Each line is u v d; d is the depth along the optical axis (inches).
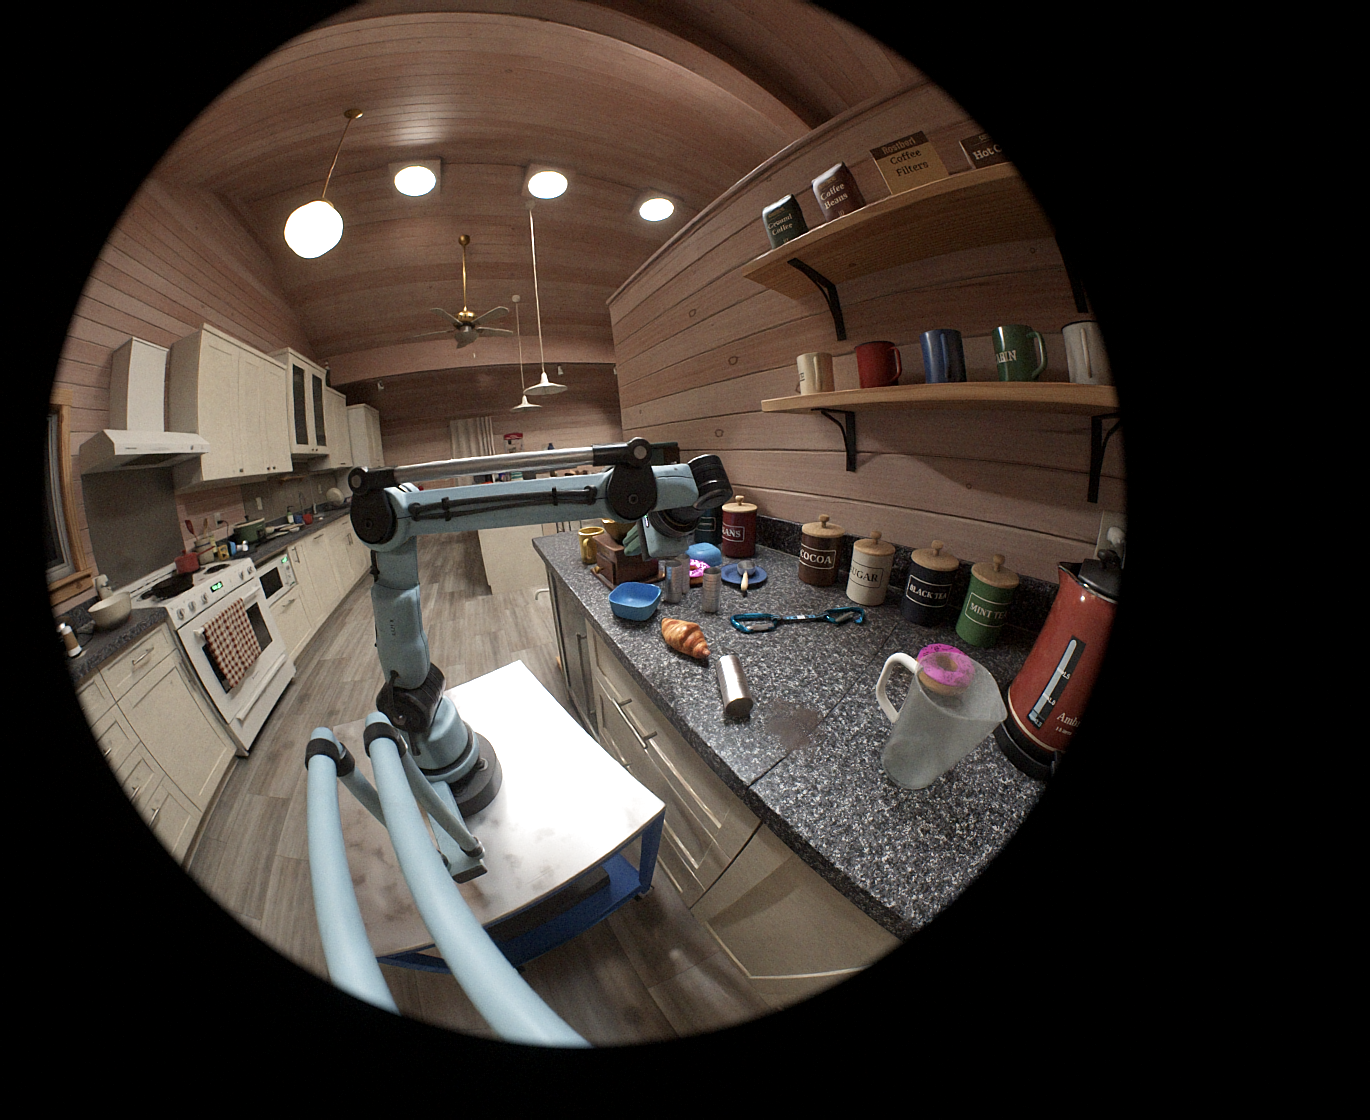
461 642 76.17
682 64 13.35
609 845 9.79
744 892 7.47
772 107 17.09
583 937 11.98
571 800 12.82
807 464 27.09
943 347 8.90
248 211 37.36
